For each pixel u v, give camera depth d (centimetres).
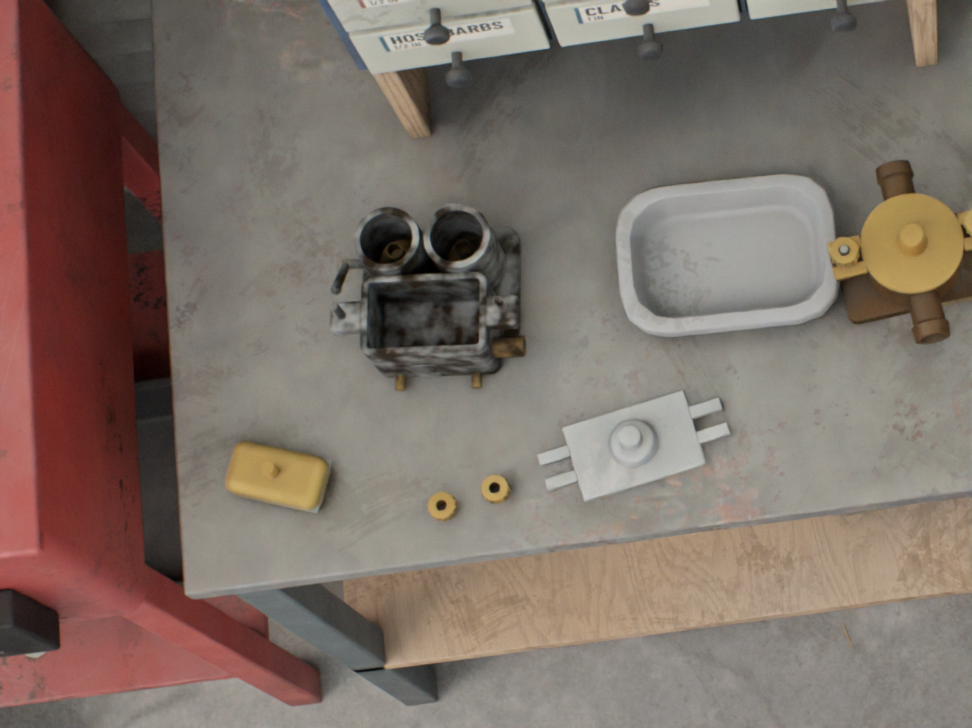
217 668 249.6
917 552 243.7
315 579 195.4
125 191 263.6
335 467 197.0
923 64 201.1
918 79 201.4
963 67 201.4
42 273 193.1
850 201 199.4
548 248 200.1
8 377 186.7
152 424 255.9
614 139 201.9
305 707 270.0
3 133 191.5
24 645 200.5
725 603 243.7
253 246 201.8
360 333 192.0
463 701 269.0
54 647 203.0
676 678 268.1
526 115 202.9
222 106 205.0
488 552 194.6
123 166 228.8
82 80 209.8
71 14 222.7
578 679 268.8
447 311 197.9
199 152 204.1
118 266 213.6
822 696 266.6
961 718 265.1
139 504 210.7
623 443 192.4
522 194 201.3
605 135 202.1
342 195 202.4
